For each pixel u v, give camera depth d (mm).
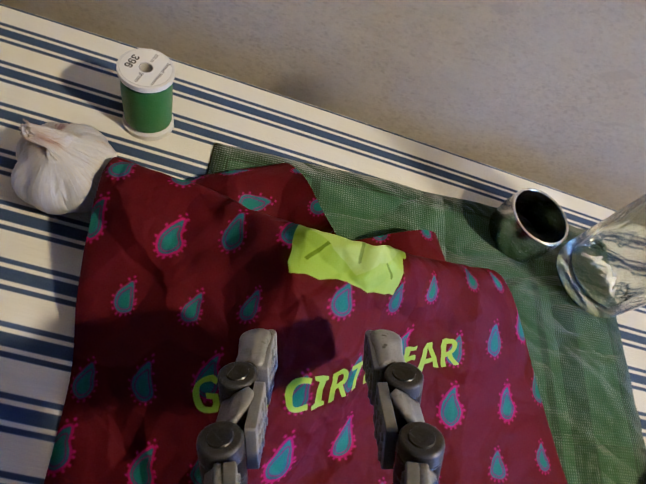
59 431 195
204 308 200
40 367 205
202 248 210
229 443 122
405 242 281
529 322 297
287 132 310
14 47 278
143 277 207
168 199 215
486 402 249
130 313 204
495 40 329
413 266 219
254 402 137
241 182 262
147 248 211
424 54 348
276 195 259
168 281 206
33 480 186
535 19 311
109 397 201
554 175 441
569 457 262
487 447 242
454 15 318
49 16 366
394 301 209
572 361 293
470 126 404
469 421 242
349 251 190
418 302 222
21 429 193
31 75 272
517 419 255
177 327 200
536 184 362
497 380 256
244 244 205
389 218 301
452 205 323
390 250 205
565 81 349
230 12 341
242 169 276
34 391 201
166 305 203
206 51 376
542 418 264
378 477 219
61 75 278
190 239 213
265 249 197
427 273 227
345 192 300
